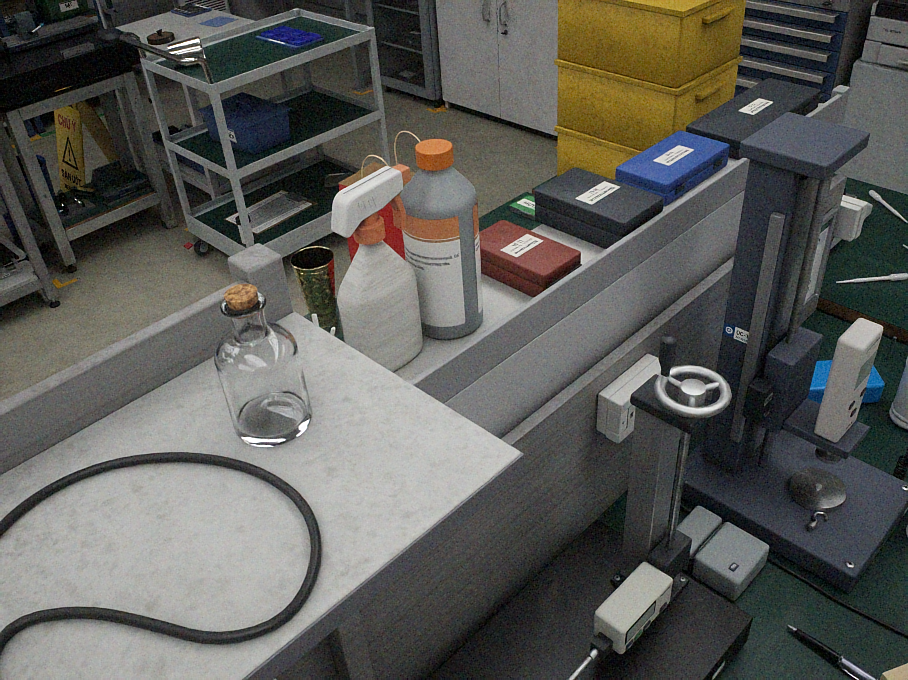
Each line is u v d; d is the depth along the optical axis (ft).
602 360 3.727
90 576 1.471
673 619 3.534
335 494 1.592
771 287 3.574
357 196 2.704
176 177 11.059
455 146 14.103
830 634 3.659
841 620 3.710
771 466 4.299
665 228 3.760
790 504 4.092
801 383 3.902
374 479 1.616
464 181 2.985
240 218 10.223
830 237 5.083
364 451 1.680
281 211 11.424
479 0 13.576
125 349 1.792
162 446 1.728
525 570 3.900
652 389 3.082
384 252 2.899
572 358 3.616
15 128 10.290
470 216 2.992
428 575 3.280
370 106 11.271
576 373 3.696
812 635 3.661
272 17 11.207
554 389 3.610
